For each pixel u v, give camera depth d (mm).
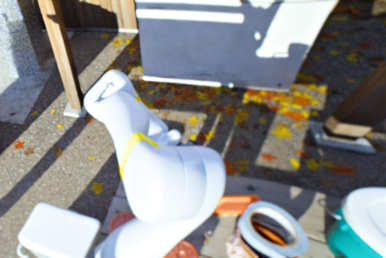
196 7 1811
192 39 1980
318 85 1829
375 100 1303
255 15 1623
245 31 1726
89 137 2216
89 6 3037
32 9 2923
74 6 3117
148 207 290
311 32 1523
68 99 2382
